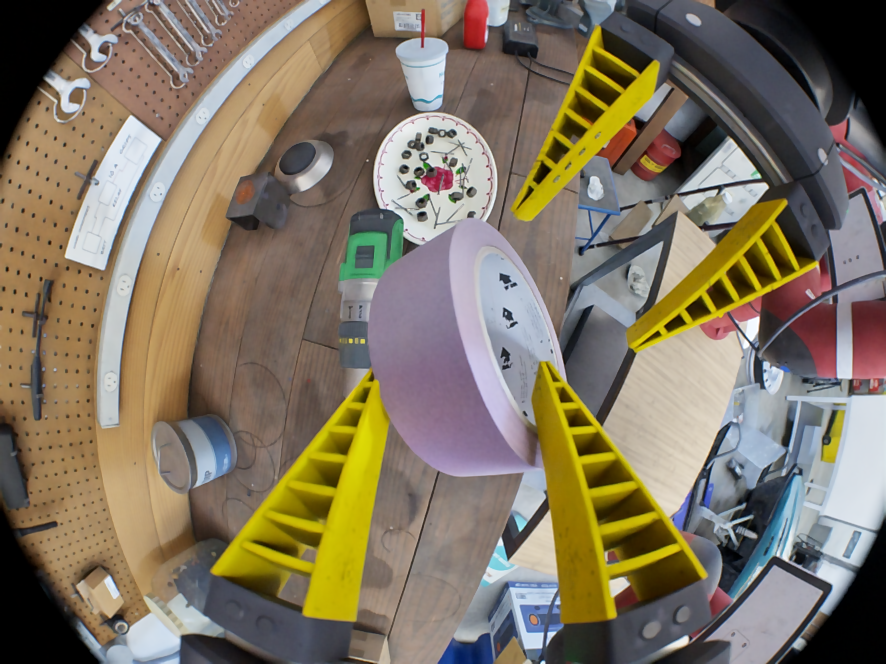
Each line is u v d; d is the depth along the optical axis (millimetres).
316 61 489
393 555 426
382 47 550
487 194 461
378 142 505
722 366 525
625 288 1415
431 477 441
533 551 501
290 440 452
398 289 94
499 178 488
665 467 508
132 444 288
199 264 438
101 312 217
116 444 245
